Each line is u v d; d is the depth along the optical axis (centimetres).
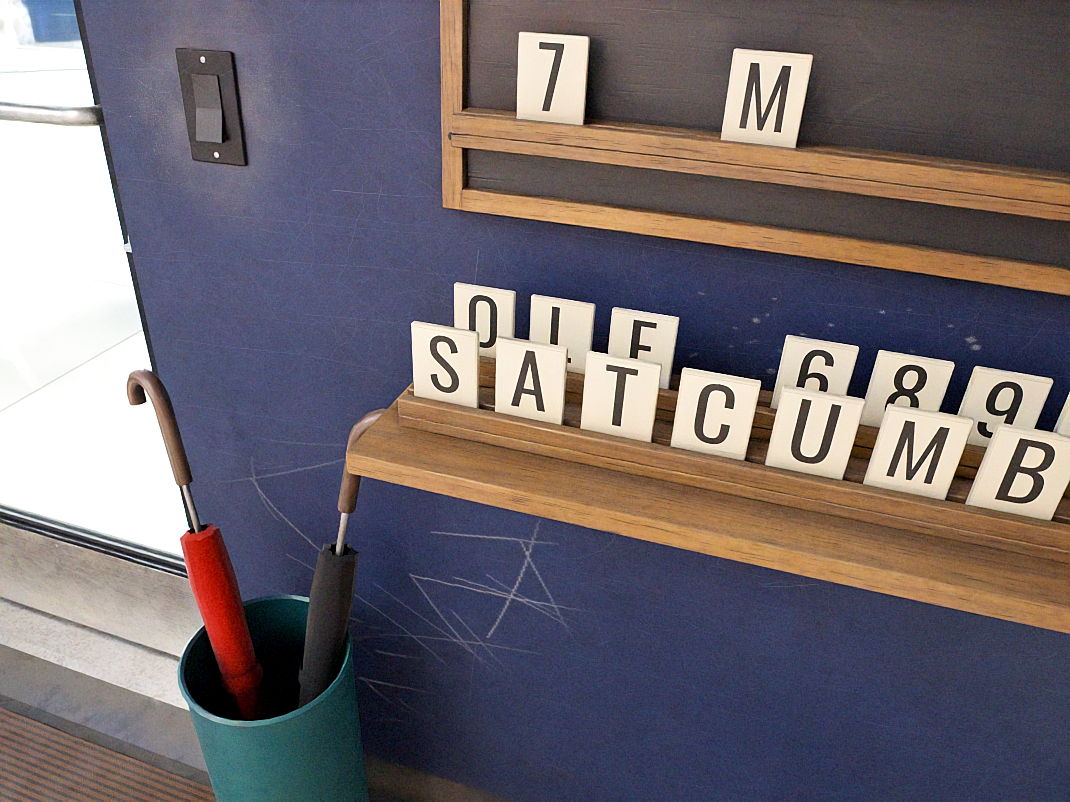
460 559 102.0
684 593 93.5
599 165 70.9
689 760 107.4
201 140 82.1
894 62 60.0
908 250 65.4
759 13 61.2
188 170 86.1
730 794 108.3
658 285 76.1
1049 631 81.1
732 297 74.4
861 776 99.2
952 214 63.9
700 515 60.7
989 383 63.2
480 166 74.3
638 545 92.1
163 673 154.6
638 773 112.0
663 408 72.0
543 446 66.4
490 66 69.5
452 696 116.3
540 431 65.8
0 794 130.3
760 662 95.1
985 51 57.8
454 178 74.6
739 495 62.9
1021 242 63.3
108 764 136.6
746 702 99.0
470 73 70.4
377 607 111.7
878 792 99.7
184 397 103.3
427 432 69.5
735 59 60.5
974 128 60.4
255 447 103.6
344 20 72.9
